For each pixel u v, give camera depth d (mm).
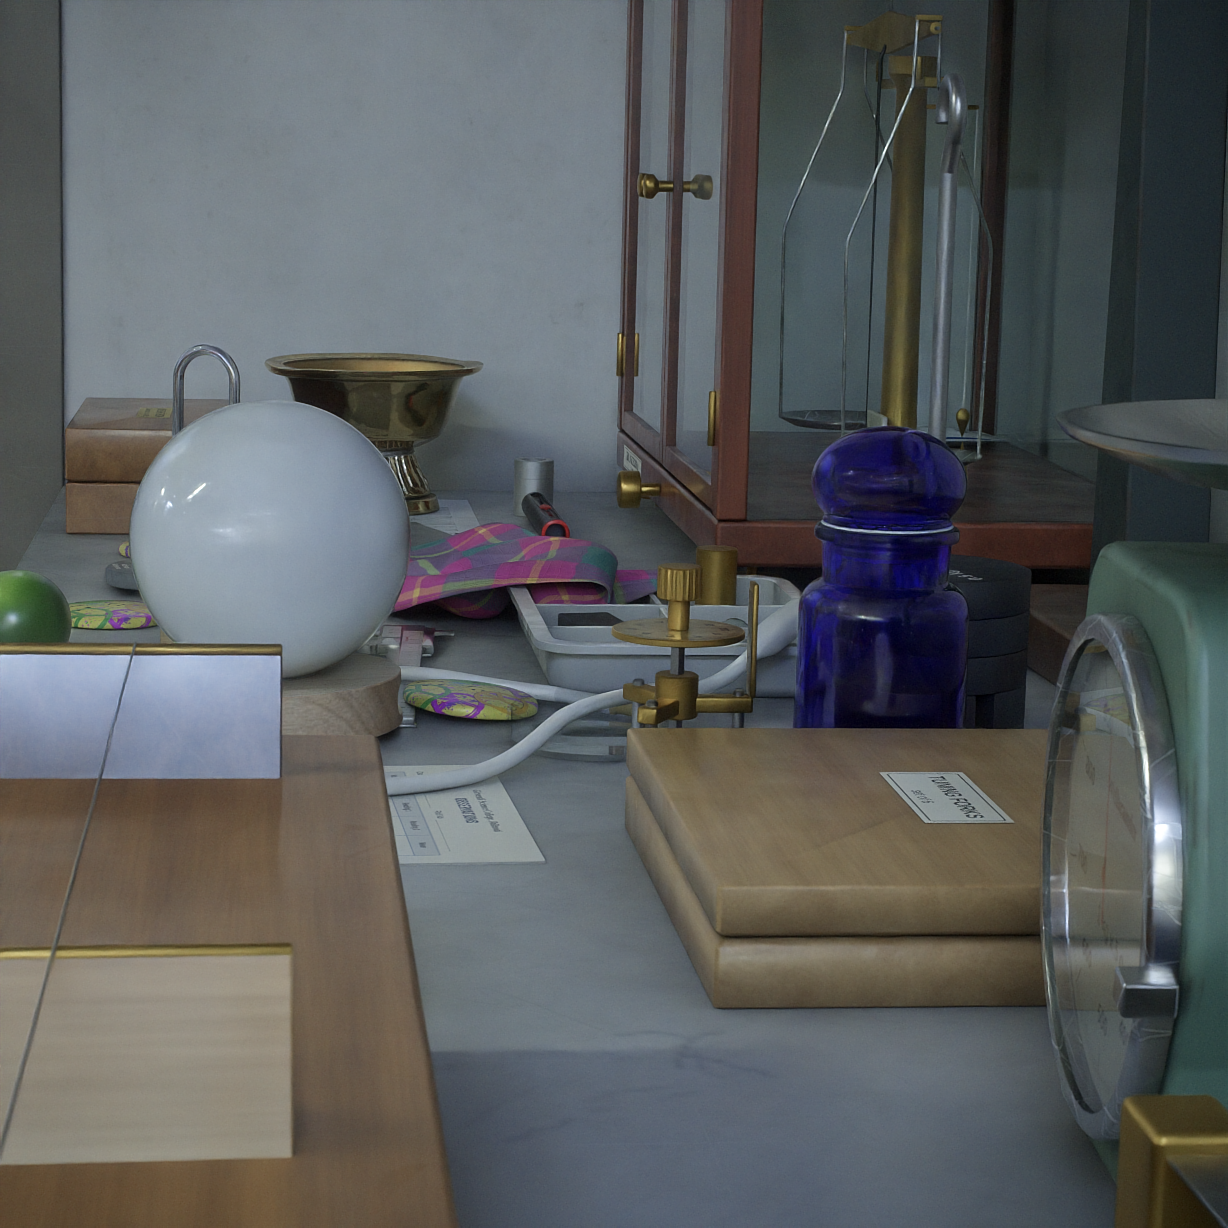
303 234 1928
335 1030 507
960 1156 708
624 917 913
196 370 1936
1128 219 1336
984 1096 752
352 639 1142
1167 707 623
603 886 949
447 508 1858
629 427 1847
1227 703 605
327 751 729
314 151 1920
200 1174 437
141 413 1786
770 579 1439
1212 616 611
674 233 1656
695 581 1060
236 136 1913
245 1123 445
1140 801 617
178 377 1335
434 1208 425
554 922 905
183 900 588
